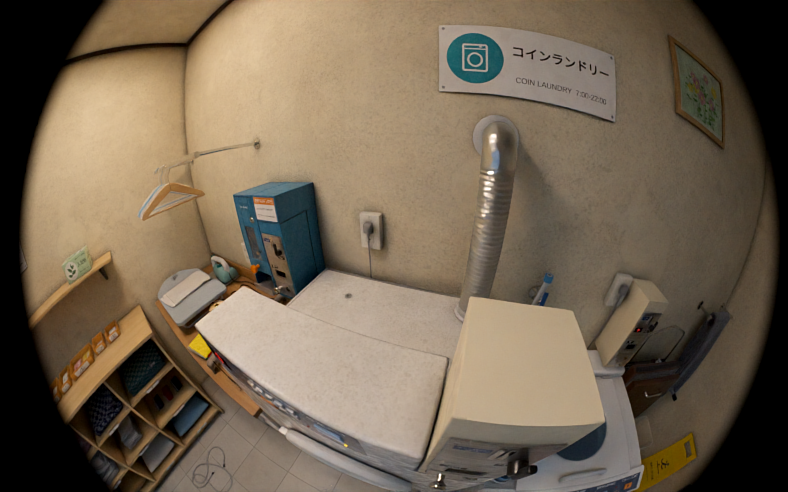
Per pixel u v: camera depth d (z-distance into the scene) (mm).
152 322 797
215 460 626
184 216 1051
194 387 802
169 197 913
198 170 986
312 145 675
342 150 651
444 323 578
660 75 201
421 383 278
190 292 838
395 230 710
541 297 575
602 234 484
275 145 723
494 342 161
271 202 586
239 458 719
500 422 100
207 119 795
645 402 416
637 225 422
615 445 244
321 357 312
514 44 366
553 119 424
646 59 205
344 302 652
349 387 269
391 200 671
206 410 883
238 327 343
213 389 1120
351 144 633
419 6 388
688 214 305
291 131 677
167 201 903
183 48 604
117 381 344
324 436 285
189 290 844
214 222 1116
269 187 696
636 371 442
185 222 1065
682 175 283
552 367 130
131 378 438
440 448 146
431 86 493
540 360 138
